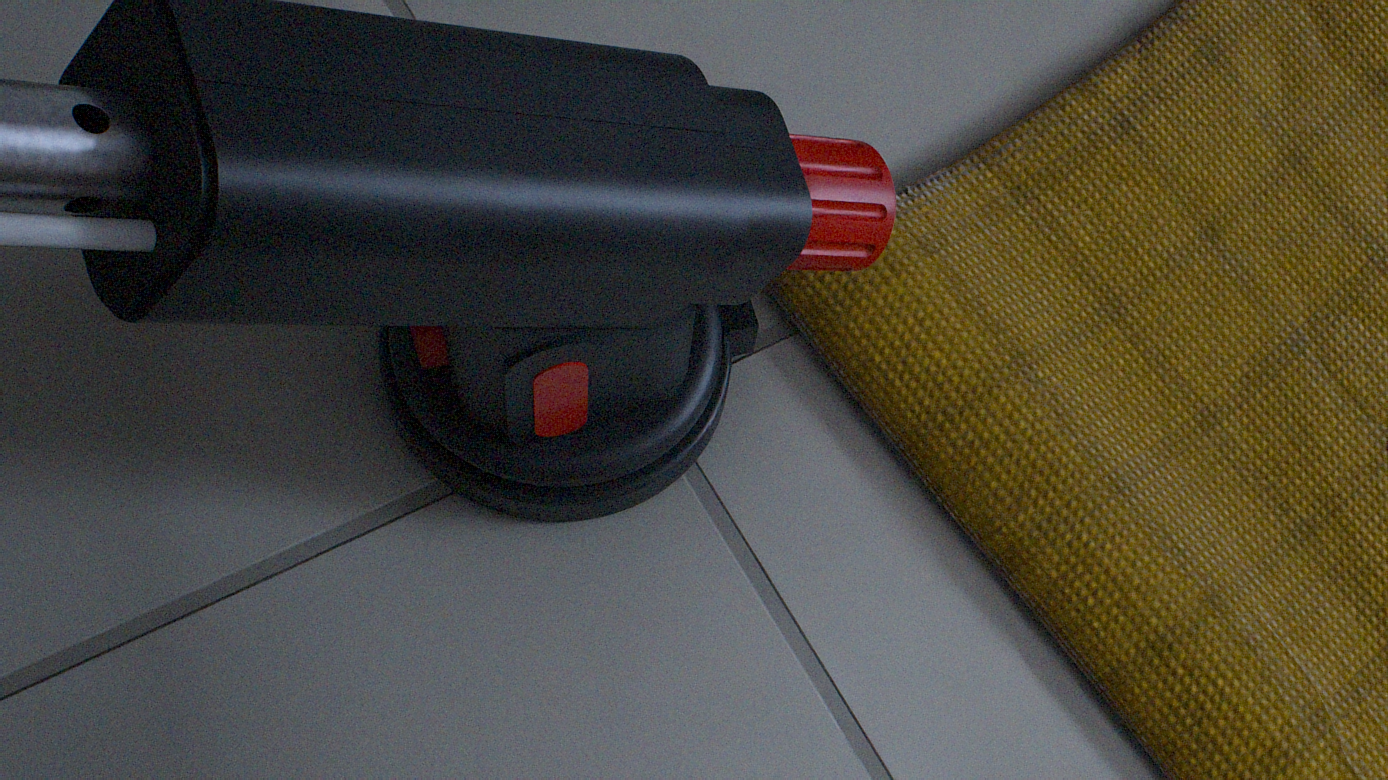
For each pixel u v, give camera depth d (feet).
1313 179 1.122
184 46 0.679
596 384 0.880
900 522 1.001
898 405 1.003
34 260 0.940
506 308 0.790
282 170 0.685
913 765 0.961
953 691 0.978
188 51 0.679
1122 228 1.077
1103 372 1.044
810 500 0.993
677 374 0.920
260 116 0.686
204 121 0.674
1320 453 1.064
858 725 0.961
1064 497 0.999
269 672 0.904
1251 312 1.083
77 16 0.984
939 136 1.081
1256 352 1.075
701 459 0.986
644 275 0.803
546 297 0.793
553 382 0.860
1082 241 1.069
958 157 1.080
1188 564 1.007
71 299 0.938
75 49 0.979
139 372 0.935
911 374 1.004
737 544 0.976
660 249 0.793
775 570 0.977
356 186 0.702
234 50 0.691
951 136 1.083
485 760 0.913
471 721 0.918
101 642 0.892
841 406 1.014
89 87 0.716
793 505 0.990
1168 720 0.983
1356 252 1.113
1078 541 0.994
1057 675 0.995
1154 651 0.987
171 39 0.681
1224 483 1.043
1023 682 0.989
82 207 0.691
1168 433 1.043
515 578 0.944
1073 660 0.991
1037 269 1.055
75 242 0.677
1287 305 1.091
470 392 0.883
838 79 1.077
